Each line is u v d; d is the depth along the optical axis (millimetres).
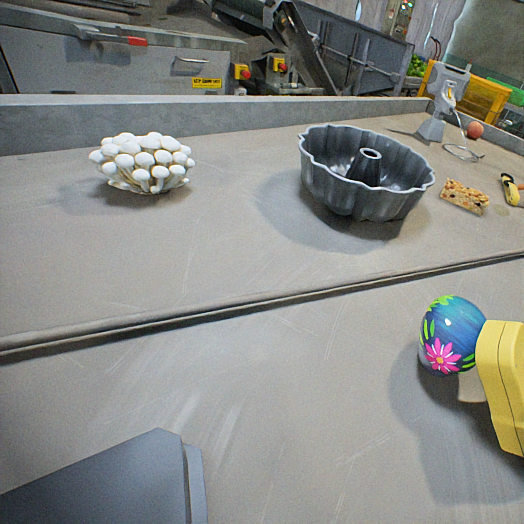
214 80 1369
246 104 615
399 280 408
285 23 1596
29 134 375
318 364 278
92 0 1458
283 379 257
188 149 397
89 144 431
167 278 301
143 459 155
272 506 193
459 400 293
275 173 539
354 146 622
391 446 242
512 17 7023
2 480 168
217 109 568
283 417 234
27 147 380
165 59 1156
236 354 262
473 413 286
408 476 229
